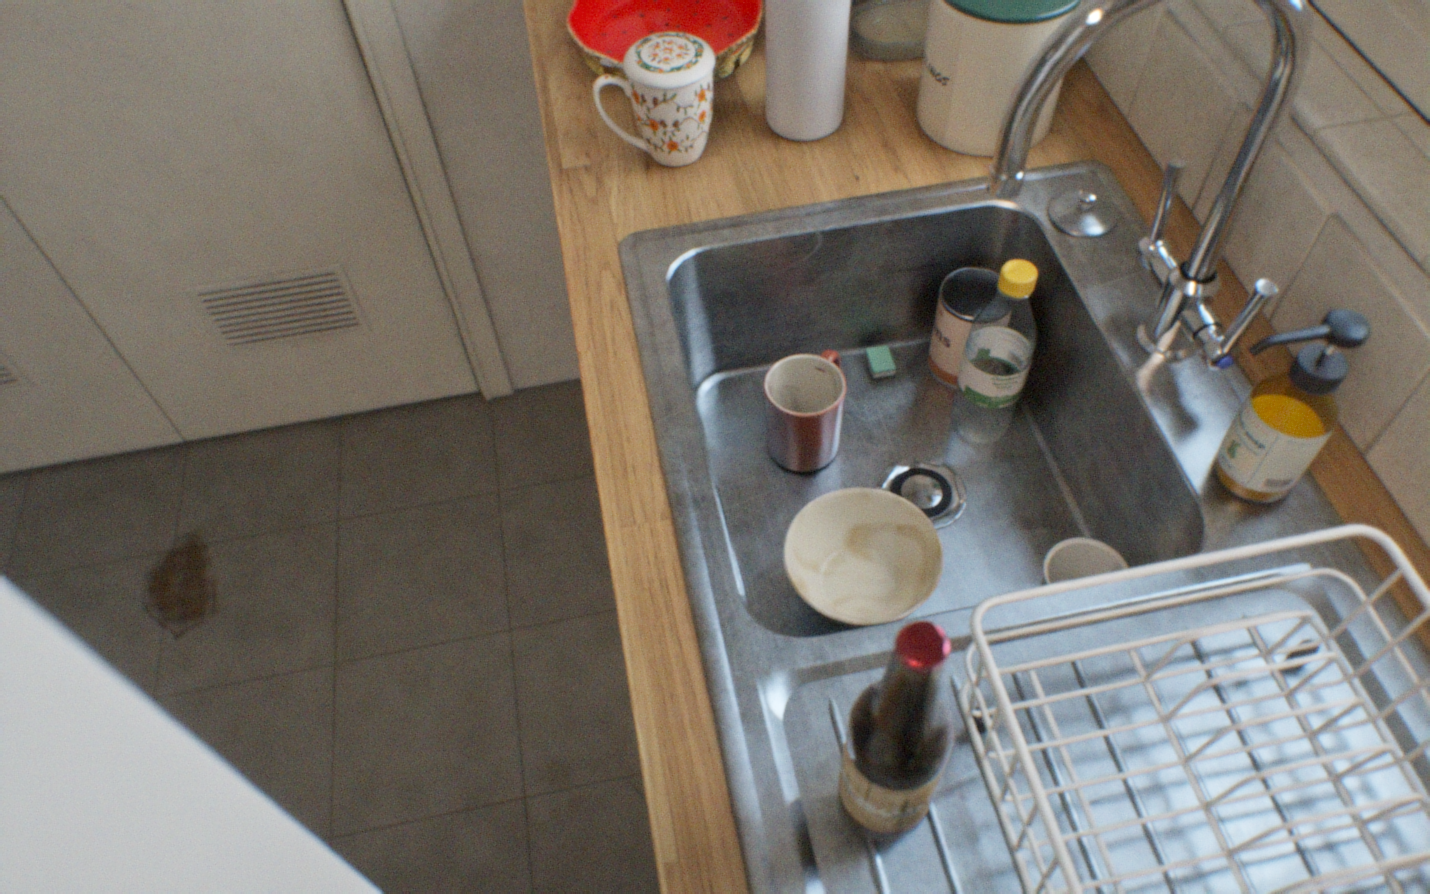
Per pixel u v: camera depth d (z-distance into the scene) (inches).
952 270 43.07
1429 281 29.53
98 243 64.77
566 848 61.86
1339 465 33.01
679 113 39.82
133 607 72.28
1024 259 41.54
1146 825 26.67
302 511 76.67
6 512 77.34
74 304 68.04
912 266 42.46
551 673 68.52
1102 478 37.98
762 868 26.09
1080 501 39.90
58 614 72.12
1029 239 40.86
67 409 75.19
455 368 79.92
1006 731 28.34
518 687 68.00
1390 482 32.07
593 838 62.16
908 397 43.78
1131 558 36.76
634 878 60.75
